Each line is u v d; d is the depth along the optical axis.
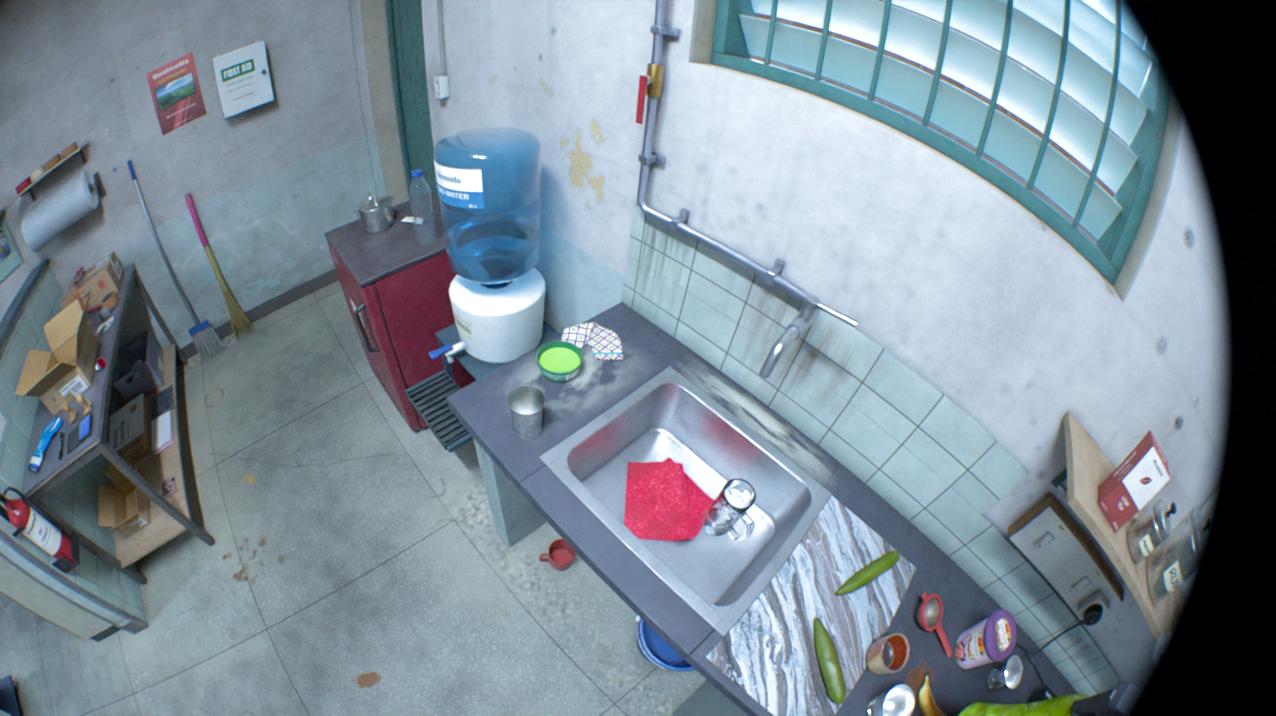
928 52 0.399
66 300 1.137
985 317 0.443
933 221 0.466
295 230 2.305
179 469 1.411
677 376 0.985
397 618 1.283
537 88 1.025
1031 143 0.305
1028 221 0.319
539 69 0.979
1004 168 0.939
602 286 1.238
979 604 0.498
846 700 0.449
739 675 0.520
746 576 0.736
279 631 1.171
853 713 0.427
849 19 0.479
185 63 1.230
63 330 0.957
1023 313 0.377
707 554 0.836
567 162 1.093
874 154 0.499
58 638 0.714
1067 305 0.296
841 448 0.790
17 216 0.824
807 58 0.603
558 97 0.987
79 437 0.777
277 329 2.367
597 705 1.090
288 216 2.219
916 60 0.438
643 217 0.971
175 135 1.433
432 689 1.109
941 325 0.521
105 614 0.812
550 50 0.913
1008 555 0.458
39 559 0.549
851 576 0.618
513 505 1.297
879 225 0.552
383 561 1.436
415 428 1.815
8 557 0.410
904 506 0.685
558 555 1.485
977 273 0.431
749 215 0.759
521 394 0.848
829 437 0.808
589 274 1.259
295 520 1.516
